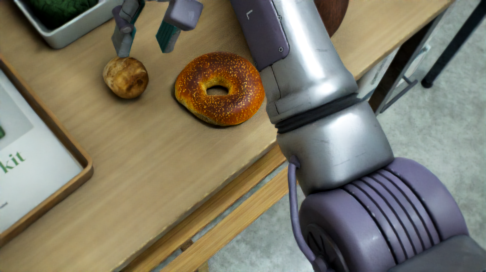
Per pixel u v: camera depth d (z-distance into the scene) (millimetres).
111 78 629
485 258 315
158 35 602
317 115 381
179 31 577
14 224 563
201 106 638
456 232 356
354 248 340
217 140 647
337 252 356
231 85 650
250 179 1281
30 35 690
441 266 320
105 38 693
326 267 373
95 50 686
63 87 664
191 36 701
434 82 1655
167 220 607
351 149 372
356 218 349
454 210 358
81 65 677
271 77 403
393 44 711
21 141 627
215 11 717
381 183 370
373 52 704
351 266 348
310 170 381
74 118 649
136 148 638
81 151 597
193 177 628
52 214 604
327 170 372
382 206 355
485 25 1744
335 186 374
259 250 1435
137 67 634
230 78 650
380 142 381
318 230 371
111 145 638
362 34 714
